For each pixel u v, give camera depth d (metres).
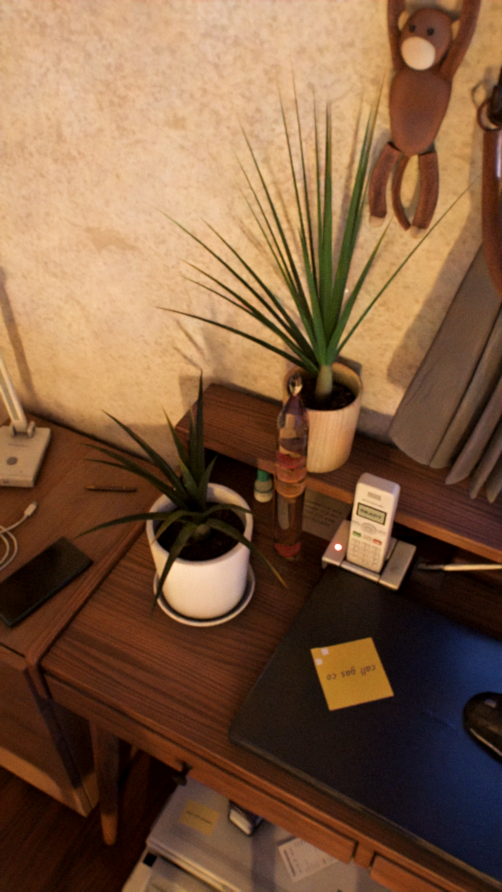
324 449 0.947
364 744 0.833
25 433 1.341
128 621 0.972
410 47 0.642
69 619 0.969
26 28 0.888
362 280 0.749
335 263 0.891
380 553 0.960
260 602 0.990
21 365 1.345
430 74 0.667
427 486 0.966
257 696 0.871
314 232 0.877
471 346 0.734
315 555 1.042
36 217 1.084
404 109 0.684
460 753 0.825
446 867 0.774
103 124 0.923
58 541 1.190
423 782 0.804
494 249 0.660
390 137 0.763
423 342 0.903
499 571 0.987
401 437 0.862
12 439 1.331
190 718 0.883
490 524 0.924
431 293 0.855
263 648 0.945
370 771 0.812
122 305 1.116
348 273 0.891
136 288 1.079
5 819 1.483
